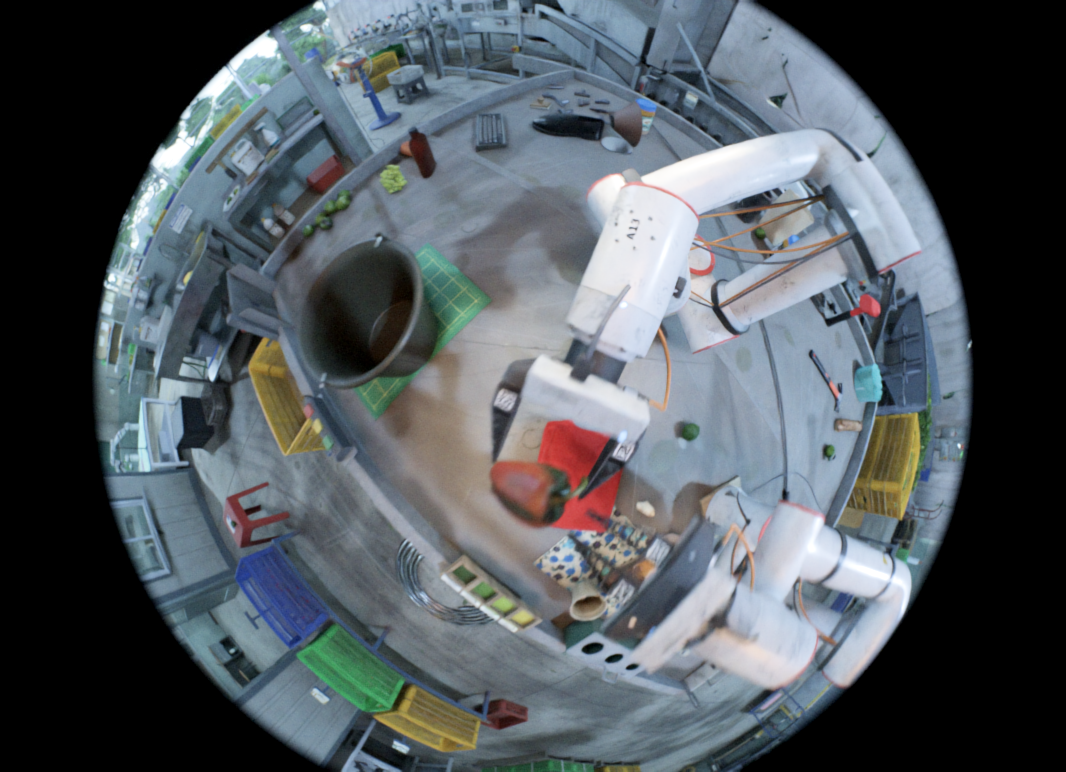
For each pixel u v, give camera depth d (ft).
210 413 4.171
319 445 3.389
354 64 2.647
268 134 1.987
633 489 2.014
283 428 2.998
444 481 2.038
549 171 2.407
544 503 0.766
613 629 0.544
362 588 3.960
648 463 2.038
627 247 0.586
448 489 2.030
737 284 1.203
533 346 2.162
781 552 0.560
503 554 1.958
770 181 0.594
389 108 5.863
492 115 2.479
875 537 3.389
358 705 1.707
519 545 1.968
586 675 3.624
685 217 0.533
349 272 1.603
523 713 3.135
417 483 2.035
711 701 2.998
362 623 3.805
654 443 2.057
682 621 0.373
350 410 2.112
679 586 0.532
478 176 2.410
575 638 1.605
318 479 4.270
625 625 0.536
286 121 2.190
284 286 2.305
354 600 3.901
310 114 2.395
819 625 0.407
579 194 2.358
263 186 2.586
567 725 3.212
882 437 2.120
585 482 0.878
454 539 1.974
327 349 1.597
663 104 3.617
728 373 2.119
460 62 6.479
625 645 1.548
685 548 0.581
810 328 2.176
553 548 1.958
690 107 3.205
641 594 0.601
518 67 3.104
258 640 3.151
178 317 2.047
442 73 5.973
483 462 2.056
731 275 2.245
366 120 5.812
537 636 1.631
